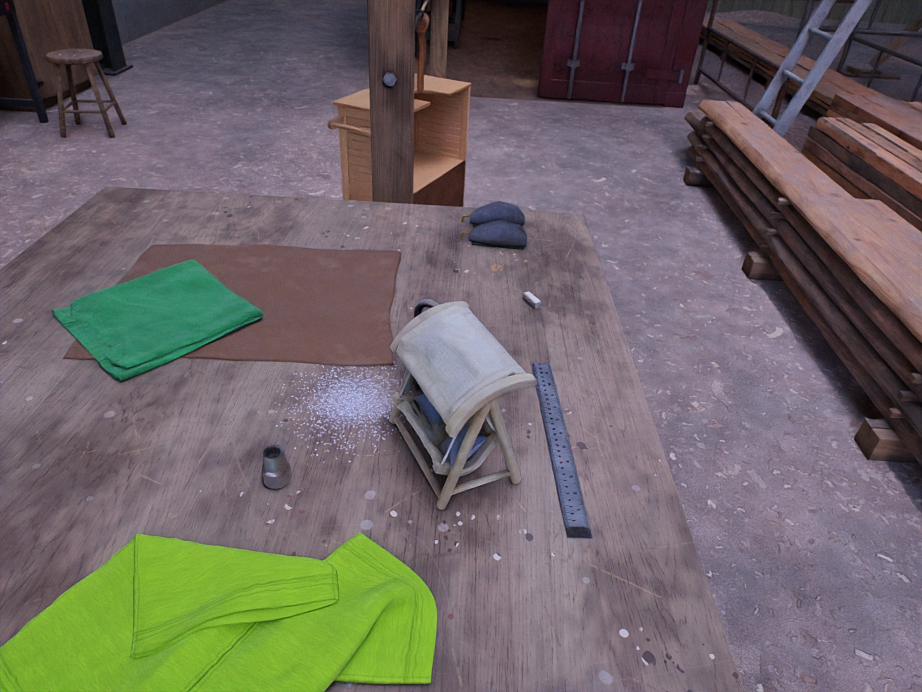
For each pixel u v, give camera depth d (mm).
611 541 697
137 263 1136
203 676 548
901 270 2140
